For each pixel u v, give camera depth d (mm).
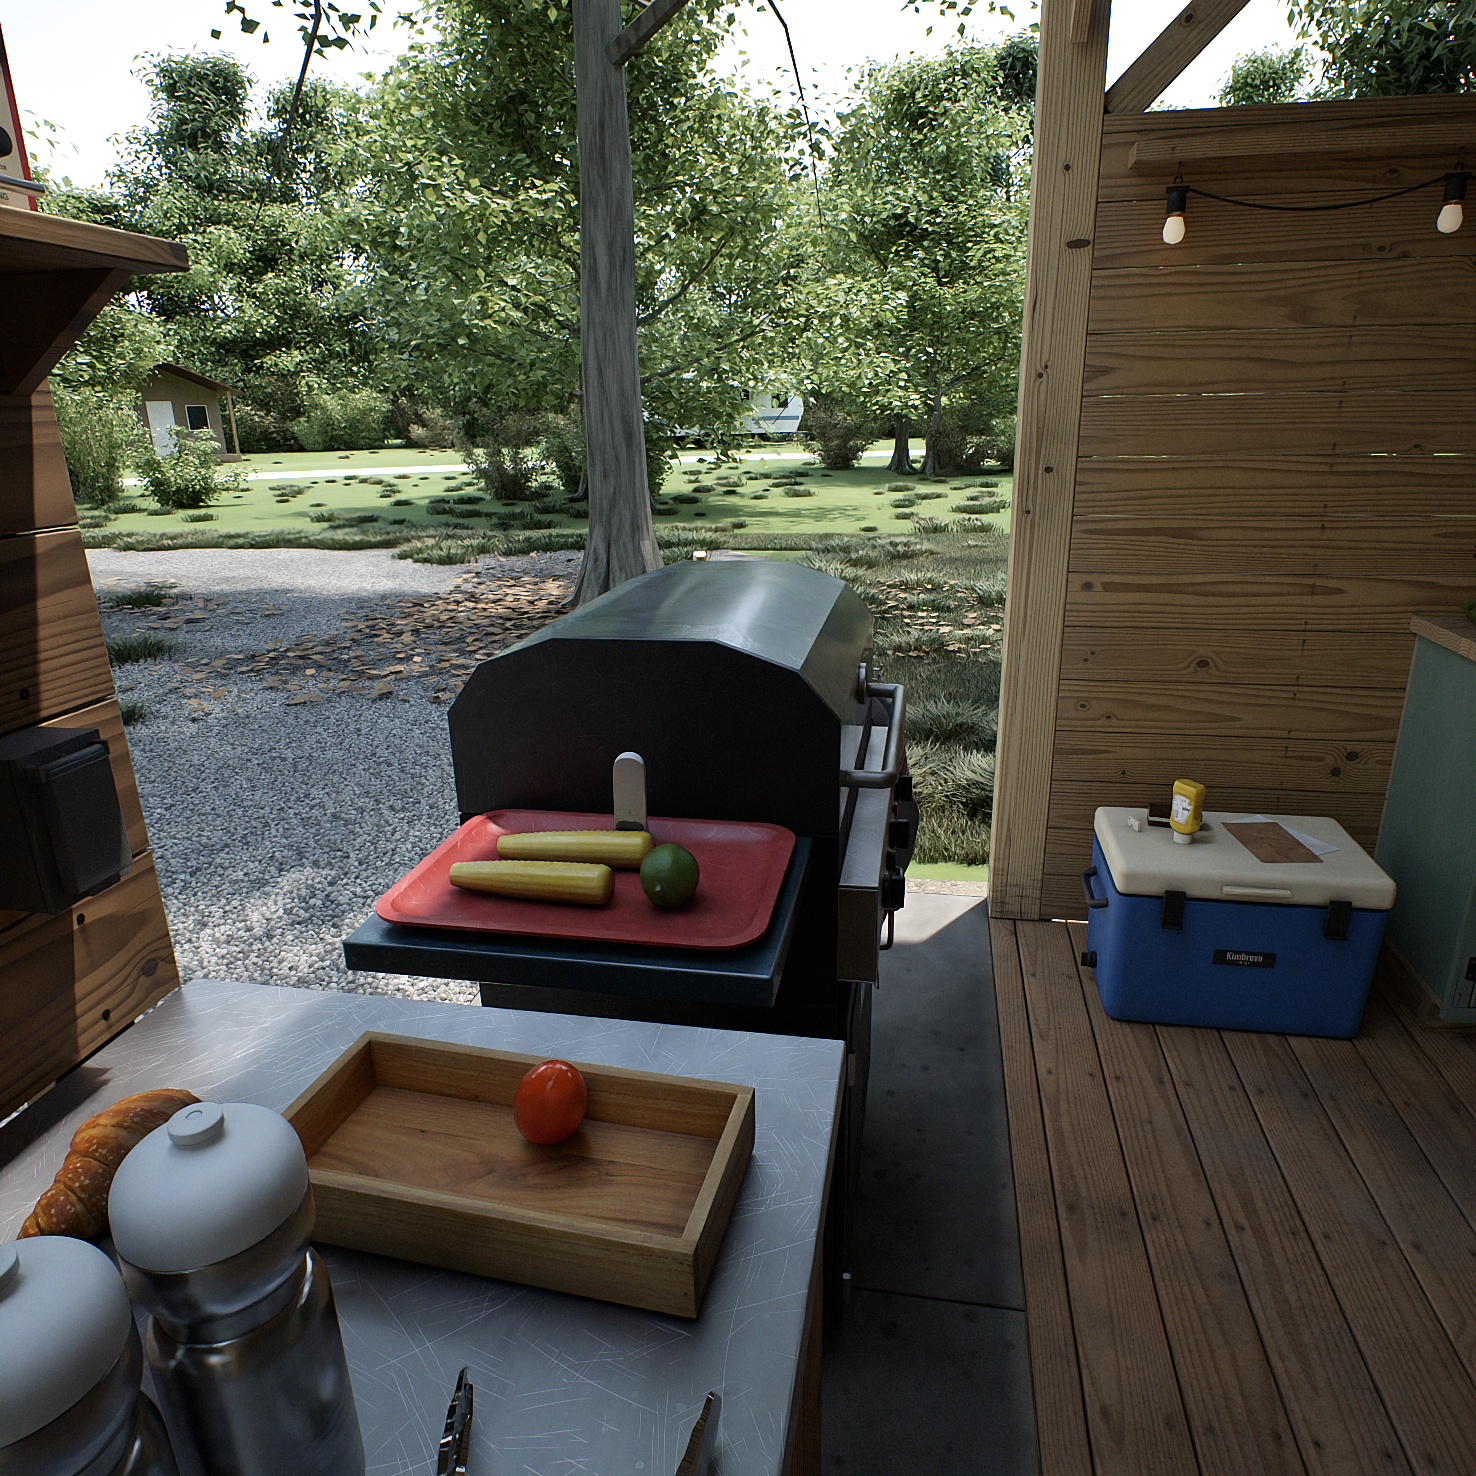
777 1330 565
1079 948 2697
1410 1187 1847
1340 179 2164
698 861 1153
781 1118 736
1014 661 2623
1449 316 2205
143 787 4065
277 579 9369
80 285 691
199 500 17998
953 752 4204
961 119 19813
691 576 1643
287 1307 418
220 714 5053
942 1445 1406
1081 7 2073
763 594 1479
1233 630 2498
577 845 1127
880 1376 1510
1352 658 2465
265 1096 771
